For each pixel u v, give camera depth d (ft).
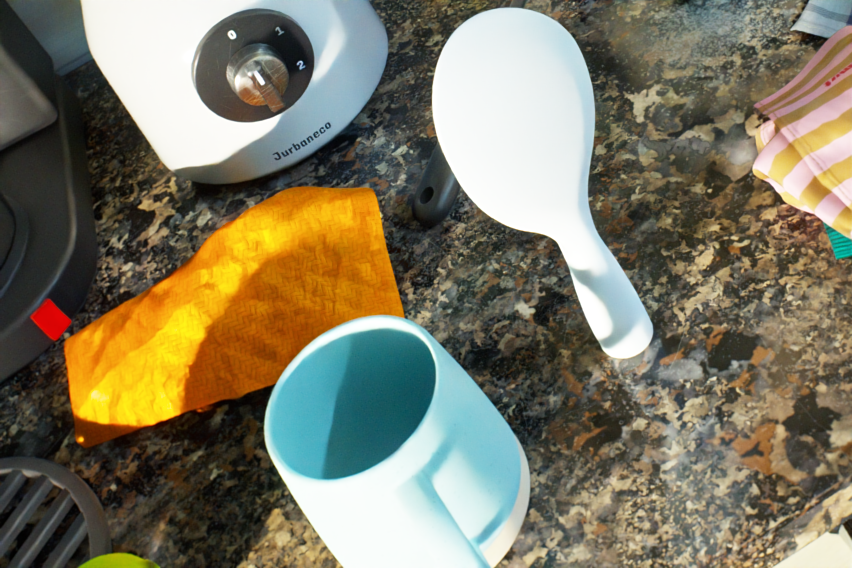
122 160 2.973
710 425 1.974
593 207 2.372
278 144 2.659
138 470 2.301
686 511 1.889
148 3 2.496
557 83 1.828
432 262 2.413
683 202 2.306
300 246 2.359
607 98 2.564
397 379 2.050
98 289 2.683
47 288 2.562
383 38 2.849
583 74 1.881
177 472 2.267
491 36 1.749
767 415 1.953
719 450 1.939
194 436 2.312
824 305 2.055
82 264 2.649
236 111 2.581
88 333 2.405
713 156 2.359
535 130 1.812
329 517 1.804
